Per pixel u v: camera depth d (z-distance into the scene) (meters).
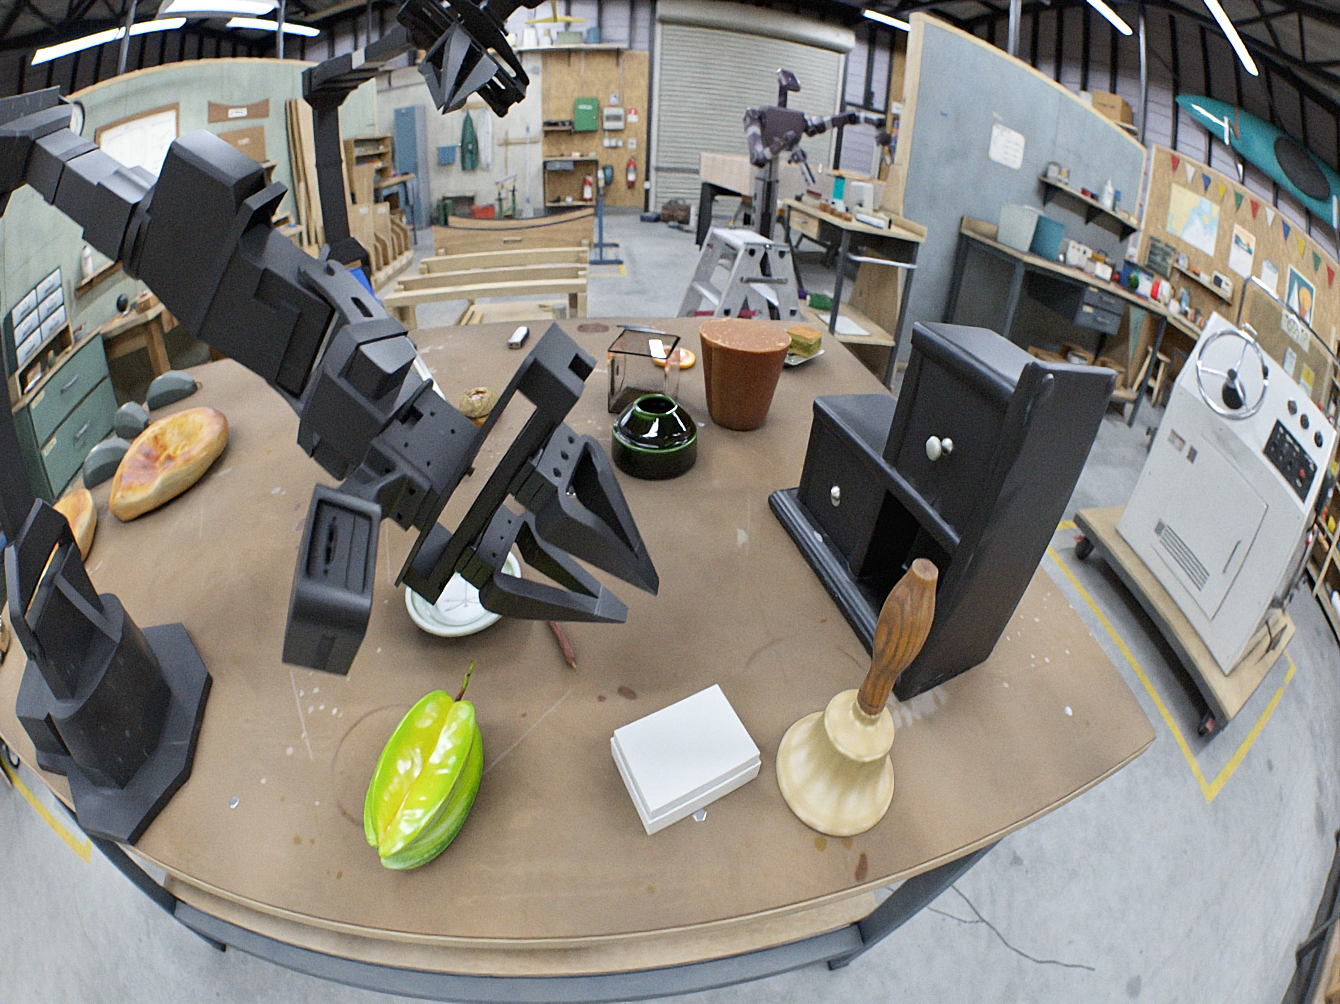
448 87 0.326
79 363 1.147
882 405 0.439
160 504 0.441
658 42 6.339
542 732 0.317
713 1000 0.749
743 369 0.570
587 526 0.212
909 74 2.188
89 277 1.241
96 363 1.283
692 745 0.288
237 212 0.154
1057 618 0.406
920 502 0.328
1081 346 3.221
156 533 0.415
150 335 1.491
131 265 0.124
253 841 0.222
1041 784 0.283
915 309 2.934
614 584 0.424
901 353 3.092
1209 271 2.718
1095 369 0.228
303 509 0.471
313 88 0.489
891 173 2.537
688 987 0.627
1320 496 0.617
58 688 0.153
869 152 7.702
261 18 3.343
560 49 6.185
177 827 0.205
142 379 1.954
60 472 1.063
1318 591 1.406
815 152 7.554
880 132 2.660
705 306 3.841
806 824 0.276
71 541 0.195
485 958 0.622
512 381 0.177
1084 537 1.720
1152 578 1.409
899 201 2.507
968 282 2.865
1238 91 1.328
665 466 0.532
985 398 0.265
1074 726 0.316
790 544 0.474
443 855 0.247
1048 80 2.111
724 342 0.569
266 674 0.317
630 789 0.282
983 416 0.269
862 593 0.398
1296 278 1.476
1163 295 3.261
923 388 0.315
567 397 0.187
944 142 2.369
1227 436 1.042
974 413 0.276
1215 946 0.464
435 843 0.238
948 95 2.213
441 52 0.339
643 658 0.369
